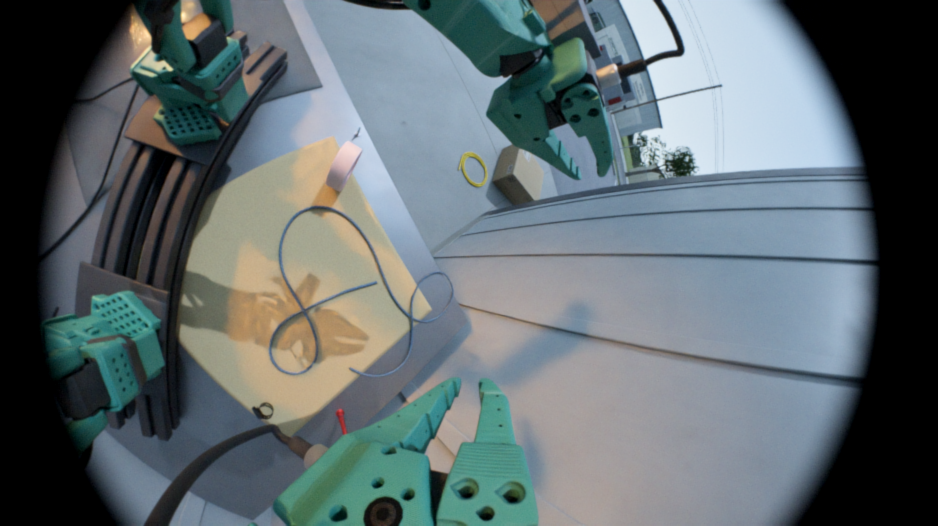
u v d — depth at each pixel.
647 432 0.145
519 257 0.708
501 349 0.392
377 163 0.294
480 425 0.063
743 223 0.237
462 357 0.421
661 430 0.135
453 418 0.298
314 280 0.247
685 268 0.286
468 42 0.052
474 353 0.416
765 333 0.102
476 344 0.438
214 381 0.146
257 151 0.176
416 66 1.182
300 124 0.207
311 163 0.228
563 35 0.058
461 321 0.431
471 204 1.635
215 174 0.139
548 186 2.602
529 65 0.067
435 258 1.185
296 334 0.230
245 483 0.139
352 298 0.284
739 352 0.119
